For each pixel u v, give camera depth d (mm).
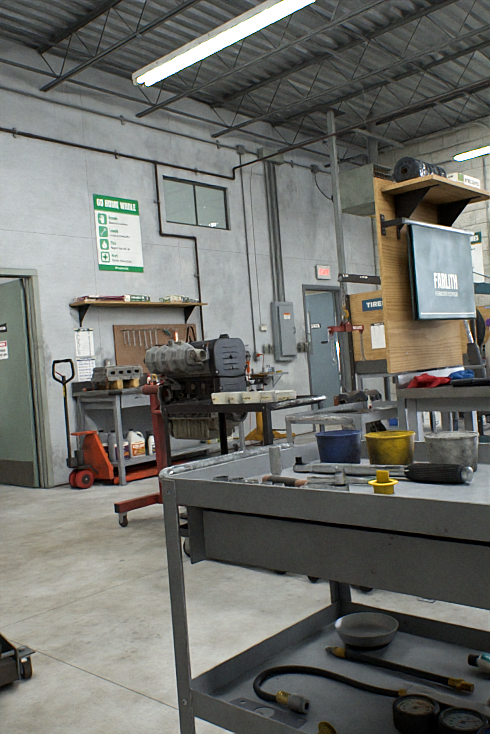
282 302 9372
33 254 6719
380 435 1367
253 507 1045
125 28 6584
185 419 4563
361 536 960
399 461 1284
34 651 2501
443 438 1207
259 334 9117
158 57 7276
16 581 3690
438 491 1081
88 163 7255
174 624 1178
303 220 9966
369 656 1293
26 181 6708
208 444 7590
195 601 3151
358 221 11041
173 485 1160
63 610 3174
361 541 961
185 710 1171
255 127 9288
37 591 3487
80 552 4183
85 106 7268
